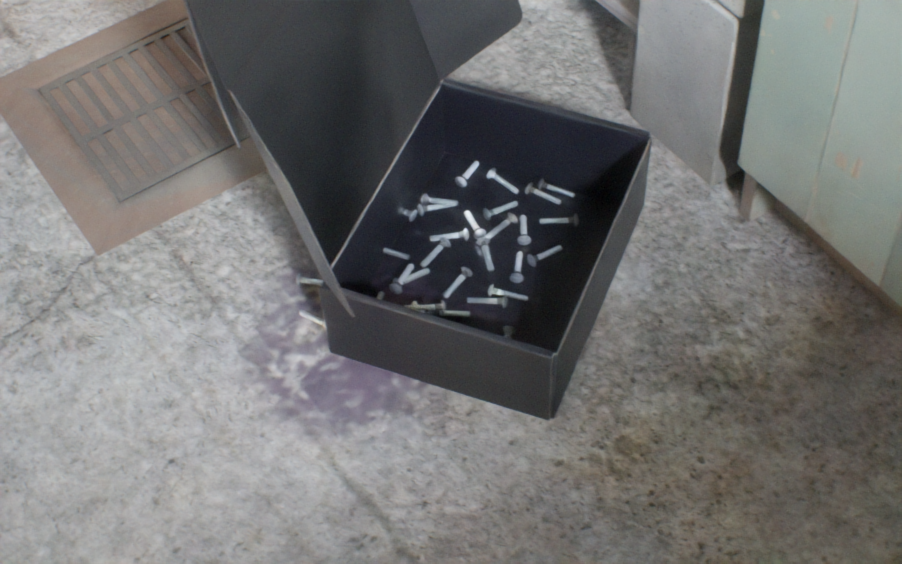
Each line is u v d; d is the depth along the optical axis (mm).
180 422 1434
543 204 1623
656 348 1491
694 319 1515
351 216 1444
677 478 1386
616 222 1465
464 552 1336
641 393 1454
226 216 1618
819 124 1376
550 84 1755
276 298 1537
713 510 1362
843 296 1533
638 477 1388
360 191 1456
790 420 1429
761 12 1460
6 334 1508
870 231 1387
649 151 1548
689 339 1498
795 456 1400
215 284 1552
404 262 1569
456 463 1401
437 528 1353
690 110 1595
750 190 1570
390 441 1419
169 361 1484
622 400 1448
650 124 1682
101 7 1868
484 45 1578
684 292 1539
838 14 1273
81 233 1603
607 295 1538
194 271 1565
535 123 1586
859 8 1245
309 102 1358
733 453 1404
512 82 1758
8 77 1779
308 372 1475
